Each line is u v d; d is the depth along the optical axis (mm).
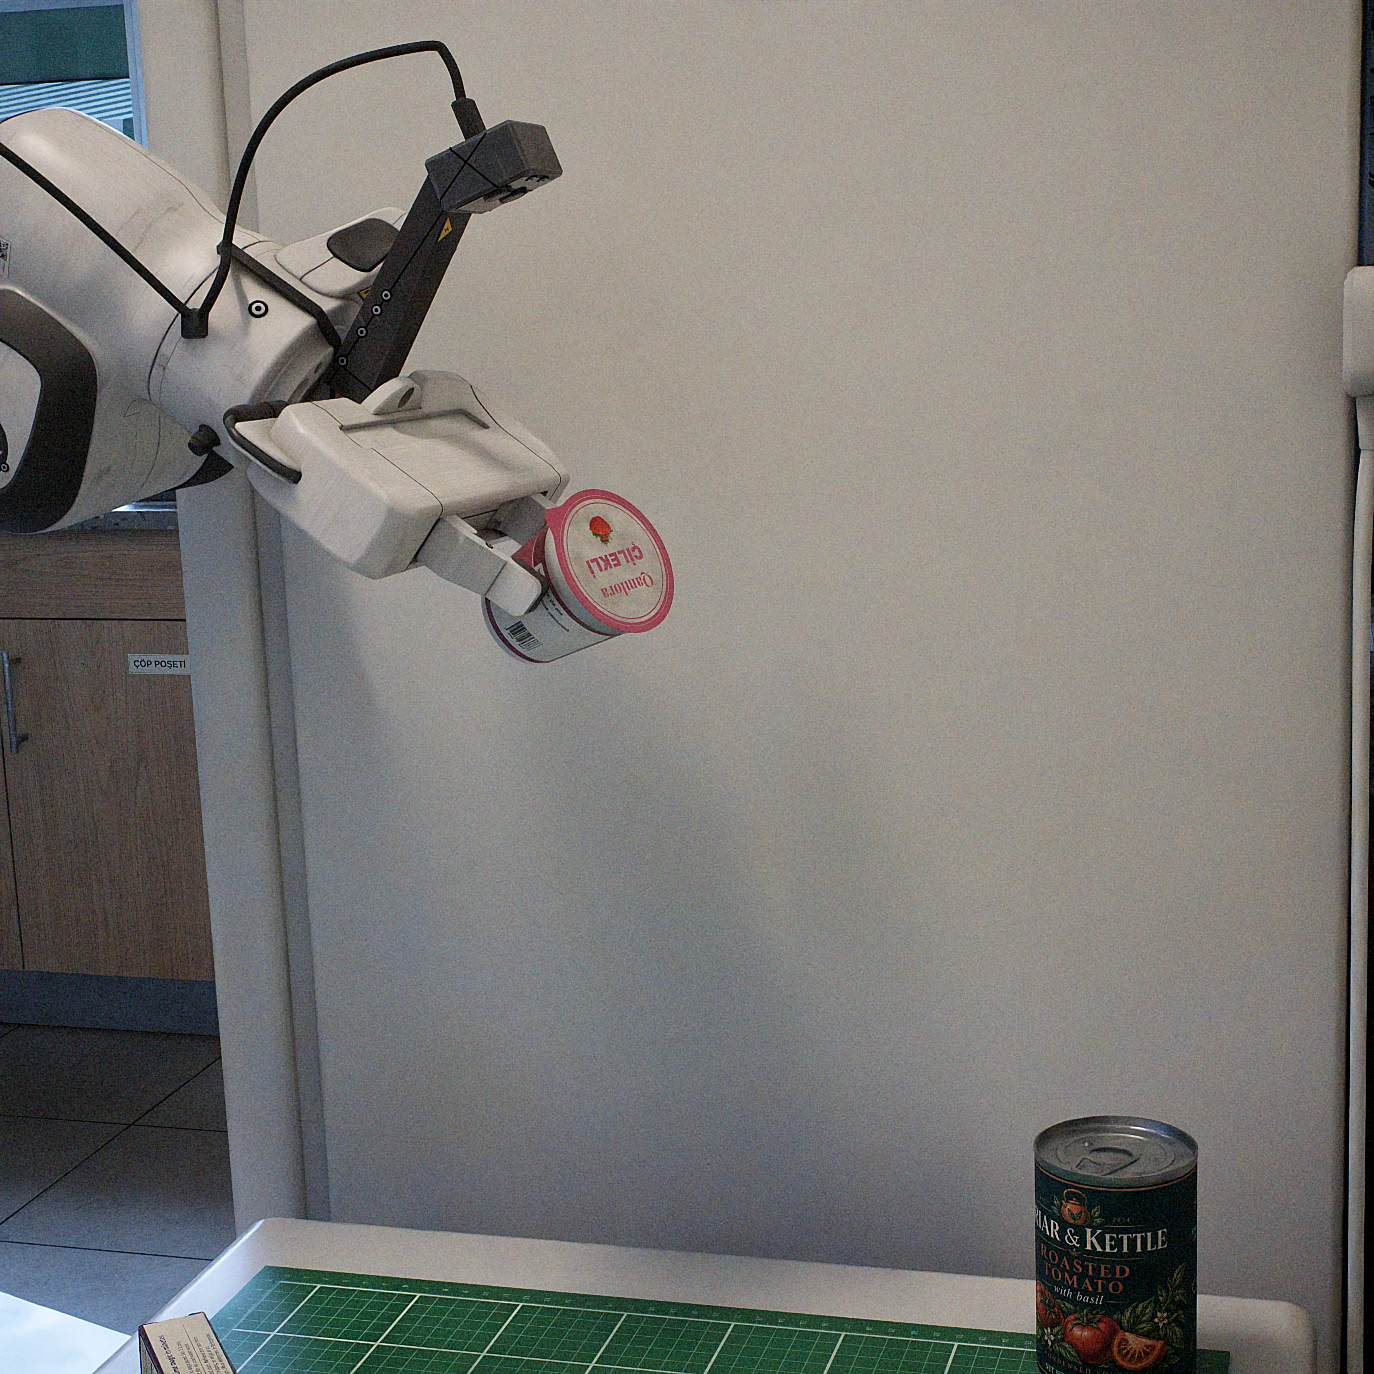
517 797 1233
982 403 1129
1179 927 1154
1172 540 1118
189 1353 914
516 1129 1272
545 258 1172
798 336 1146
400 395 1027
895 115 1113
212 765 1277
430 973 1267
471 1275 1146
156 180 1032
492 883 1247
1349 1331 1082
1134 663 1134
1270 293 1084
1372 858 1781
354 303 1041
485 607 1033
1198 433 1105
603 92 1148
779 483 1163
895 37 1106
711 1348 1058
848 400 1146
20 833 4004
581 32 1145
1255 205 1078
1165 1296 982
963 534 1144
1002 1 1090
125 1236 3279
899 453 1144
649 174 1150
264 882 1284
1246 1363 1031
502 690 1224
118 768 3929
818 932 1204
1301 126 1066
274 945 1291
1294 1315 1076
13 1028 4146
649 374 1169
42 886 4013
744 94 1130
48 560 3887
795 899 1204
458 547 977
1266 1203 1170
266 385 1013
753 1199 1243
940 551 1148
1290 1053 1152
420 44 996
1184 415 1105
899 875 1187
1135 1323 981
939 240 1119
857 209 1126
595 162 1155
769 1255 1247
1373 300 976
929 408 1136
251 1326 1096
